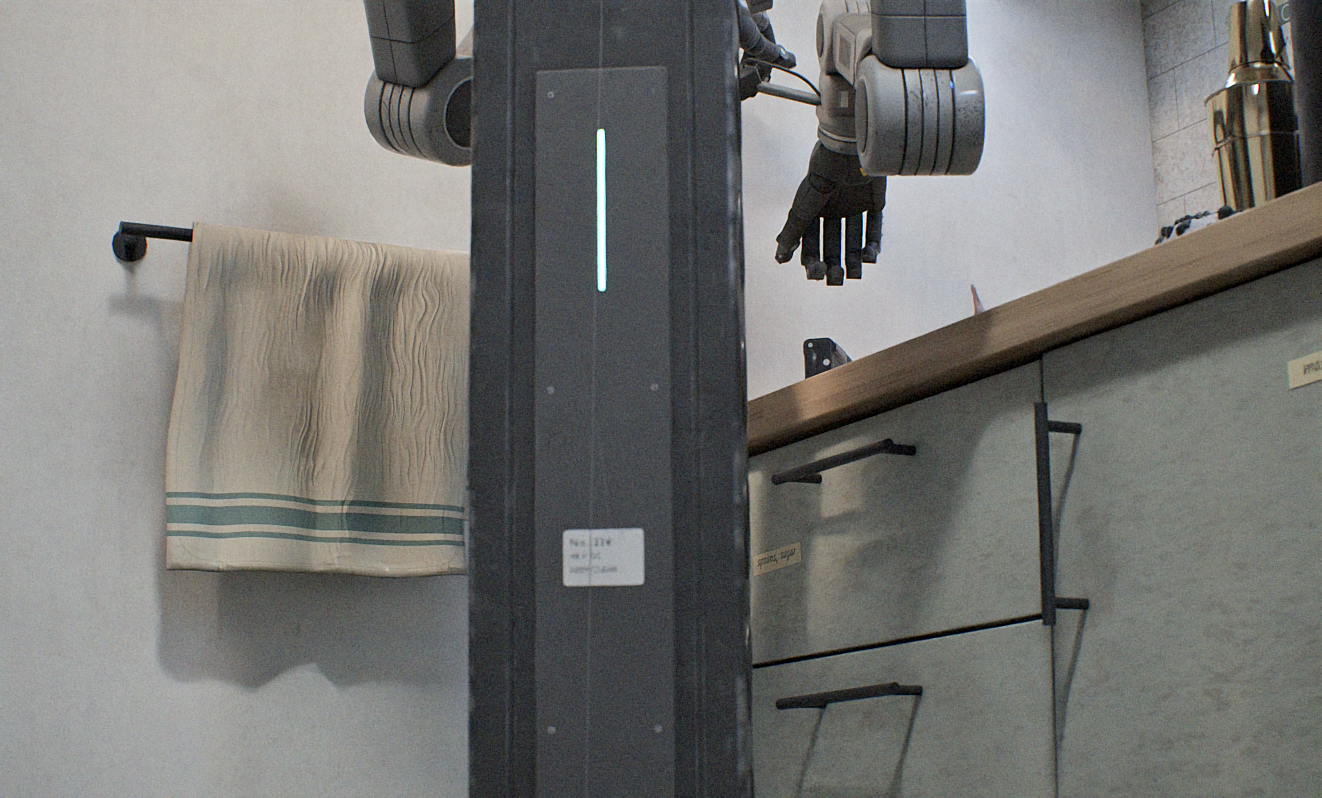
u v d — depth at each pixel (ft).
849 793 6.027
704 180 4.328
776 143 7.358
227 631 6.215
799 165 7.383
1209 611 4.761
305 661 6.304
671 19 4.400
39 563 6.004
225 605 6.227
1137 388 5.057
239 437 6.120
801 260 6.782
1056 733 5.221
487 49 4.421
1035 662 5.322
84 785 5.945
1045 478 5.157
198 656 6.163
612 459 4.226
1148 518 4.982
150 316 6.282
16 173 6.173
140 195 6.333
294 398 6.207
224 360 6.149
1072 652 5.193
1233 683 4.667
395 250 6.450
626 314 4.280
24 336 6.101
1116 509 5.091
